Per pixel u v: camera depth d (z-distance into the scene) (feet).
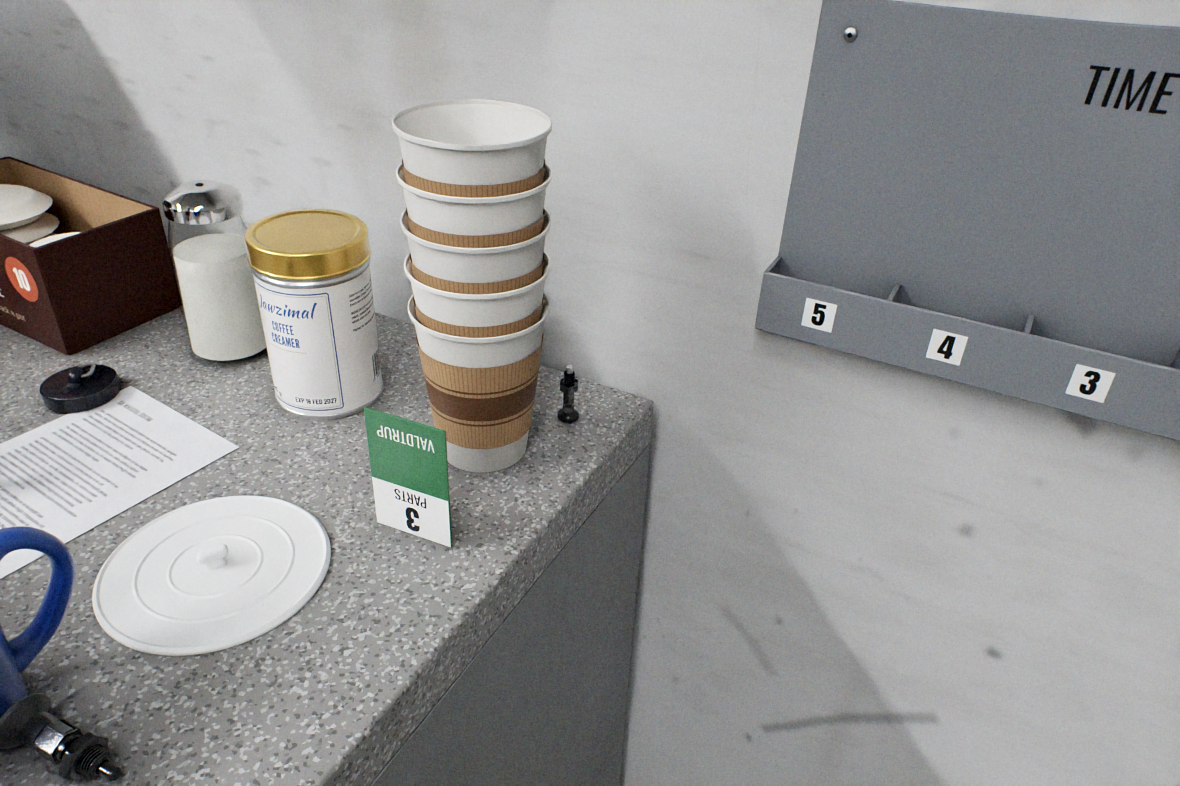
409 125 1.705
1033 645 2.171
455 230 1.634
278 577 1.679
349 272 1.976
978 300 1.836
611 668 2.609
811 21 1.747
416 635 1.586
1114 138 1.596
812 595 2.424
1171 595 1.952
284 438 2.058
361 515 1.846
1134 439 1.832
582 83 2.036
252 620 1.590
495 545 1.785
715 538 2.493
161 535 1.762
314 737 1.409
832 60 1.753
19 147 3.178
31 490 1.870
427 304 1.748
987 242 1.776
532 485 1.949
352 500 1.884
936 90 1.691
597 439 2.103
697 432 2.348
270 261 1.908
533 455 2.040
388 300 2.666
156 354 2.342
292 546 1.745
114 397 2.158
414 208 1.658
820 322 1.913
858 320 1.873
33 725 1.342
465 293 1.700
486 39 2.101
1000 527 2.065
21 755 1.370
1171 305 1.678
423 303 1.758
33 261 2.179
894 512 2.179
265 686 1.485
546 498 1.914
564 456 2.042
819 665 2.532
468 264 1.662
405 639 1.578
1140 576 1.963
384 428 1.679
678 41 1.888
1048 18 1.559
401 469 1.717
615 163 2.091
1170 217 1.613
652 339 2.275
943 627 2.271
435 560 1.744
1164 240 1.634
